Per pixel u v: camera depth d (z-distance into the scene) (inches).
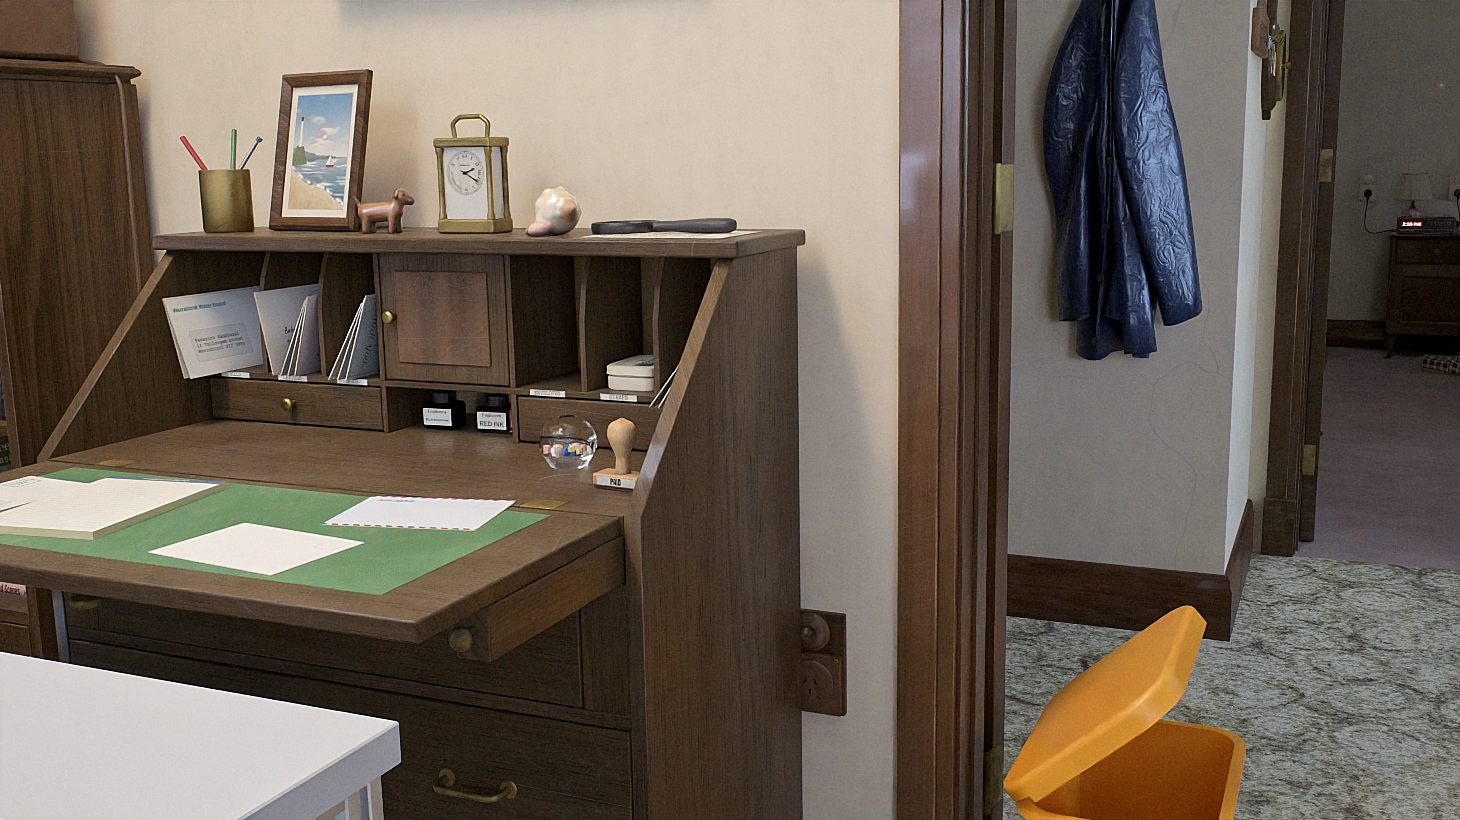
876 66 66.57
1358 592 138.17
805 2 67.42
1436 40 284.95
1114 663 73.61
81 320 81.20
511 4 73.85
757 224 70.41
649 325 72.45
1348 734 105.22
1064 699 74.71
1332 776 98.33
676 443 57.46
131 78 83.24
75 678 40.79
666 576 57.30
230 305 77.73
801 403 71.15
